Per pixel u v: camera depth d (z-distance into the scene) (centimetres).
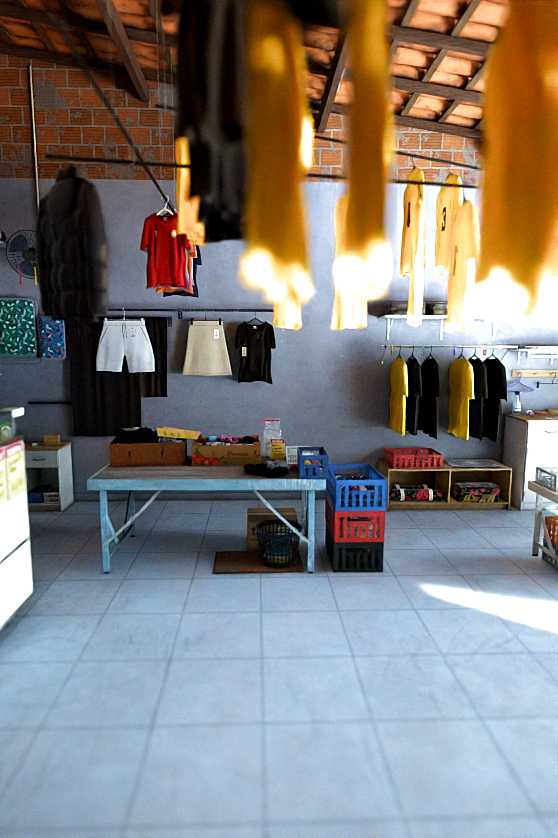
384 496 348.4
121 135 469.4
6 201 473.7
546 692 232.2
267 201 104.8
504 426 520.0
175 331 495.4
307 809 173.4
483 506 491.1
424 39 341.9
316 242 488.5
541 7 92.8
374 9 93.5
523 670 247.9
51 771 188.6
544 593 325.0
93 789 181.0
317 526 444.2
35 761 193.1
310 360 503.9
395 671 246.9
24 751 197.8
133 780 184.8
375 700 226.7
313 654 260.3
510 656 259.0
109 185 475.0
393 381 487.9
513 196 102.5
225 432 510.8
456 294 306.7
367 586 333.9
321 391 508.5
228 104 151.0
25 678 241.1
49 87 461.7
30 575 300.8
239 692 231.7
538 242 98.7
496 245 123.6
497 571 356.5
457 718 215.9
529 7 97.7
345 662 253.8
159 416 506.3
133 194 476.8
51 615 297.2
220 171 176.0
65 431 505.0
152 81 464.0
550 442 478.3
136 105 466.3
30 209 475.4
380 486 361.1
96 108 465.5
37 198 472.6
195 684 237.1
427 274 496.3
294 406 509.6
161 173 475.1
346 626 286.3
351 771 188.9
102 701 225.6
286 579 343.6
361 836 163.9
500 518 465.8
